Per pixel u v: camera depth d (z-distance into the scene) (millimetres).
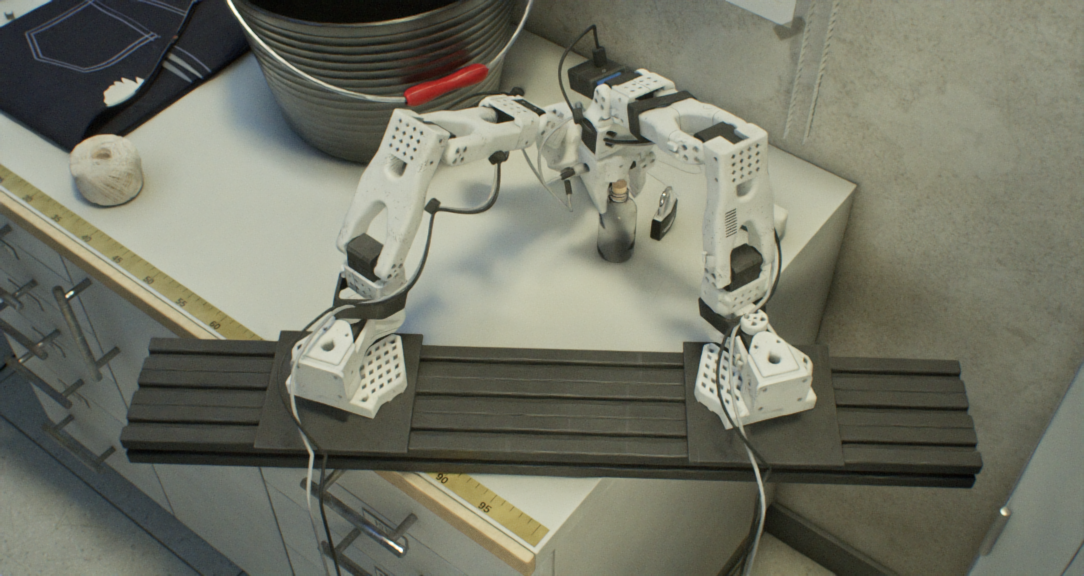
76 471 2023
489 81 1386
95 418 1797
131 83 1468
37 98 1422
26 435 2071
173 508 1842
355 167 1403
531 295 1276
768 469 1066
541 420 1123
